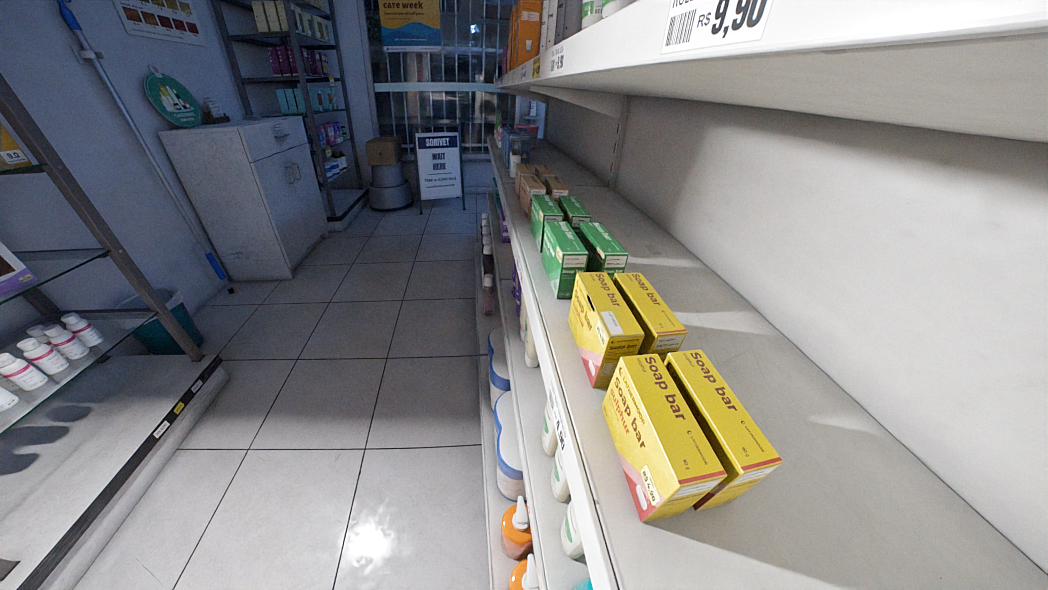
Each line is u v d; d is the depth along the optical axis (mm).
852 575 137
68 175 573
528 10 711
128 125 1001
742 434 155
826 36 62
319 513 722
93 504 561
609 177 777
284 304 1456
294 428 919
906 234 204
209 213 1354
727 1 90
